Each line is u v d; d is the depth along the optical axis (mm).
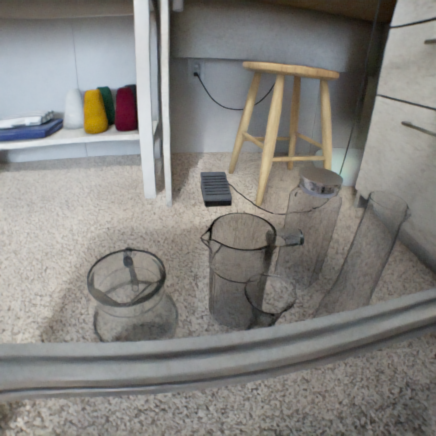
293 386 395
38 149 1244
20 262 617
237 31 1043
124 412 345
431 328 271
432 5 523
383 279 611
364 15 980
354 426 333
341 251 710
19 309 488
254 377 234
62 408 338
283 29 1056
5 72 1038
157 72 1097
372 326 249
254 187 1044
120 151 1325
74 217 810
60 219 797
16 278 566
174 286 589
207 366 217
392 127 689
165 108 725
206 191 910
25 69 1048
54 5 898
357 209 920
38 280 571
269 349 232
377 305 274
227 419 346
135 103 1003
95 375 200
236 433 329
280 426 338
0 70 1030
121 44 1073
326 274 630
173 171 1158
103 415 341
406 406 350
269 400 373
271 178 1134
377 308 270
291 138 1119
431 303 282
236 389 393
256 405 368
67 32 1002
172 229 781
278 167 1238
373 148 784
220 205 900
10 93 1085
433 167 561
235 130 1357
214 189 924
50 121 1061
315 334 255
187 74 1187
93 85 1143
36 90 1103
